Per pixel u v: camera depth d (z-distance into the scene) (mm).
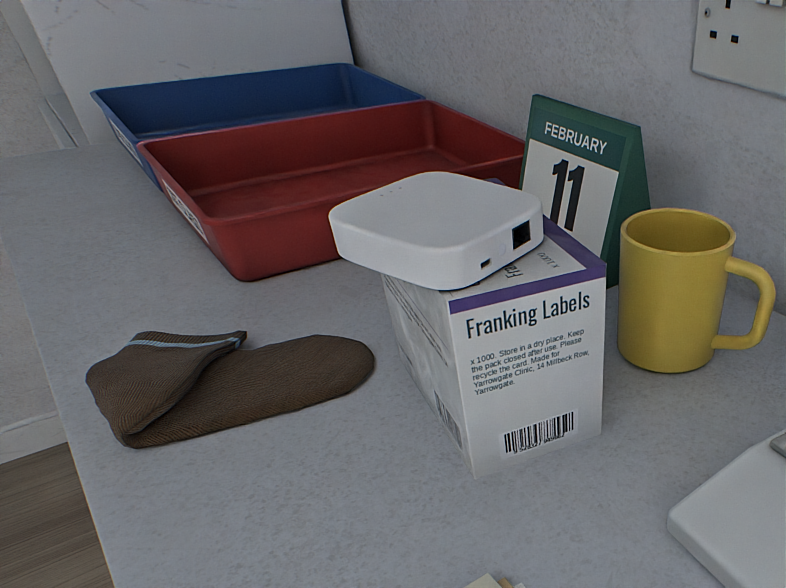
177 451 395
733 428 429
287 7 899
